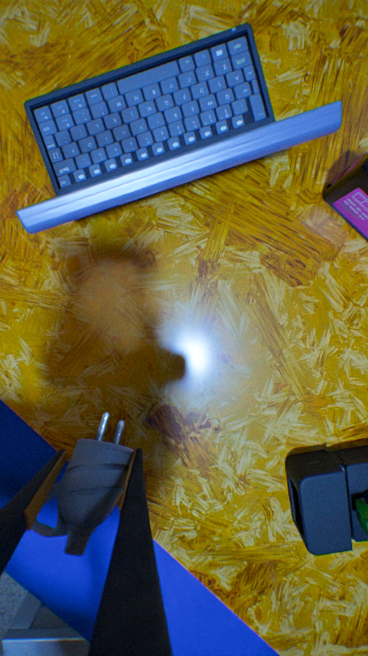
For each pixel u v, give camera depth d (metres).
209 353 0.270
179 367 0.271
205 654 0.316
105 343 0.268
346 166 0.249
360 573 0.302
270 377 0.273
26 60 0.236
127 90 0.223
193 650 0.315
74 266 0.258
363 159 0.200
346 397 0.276
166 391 0.274
